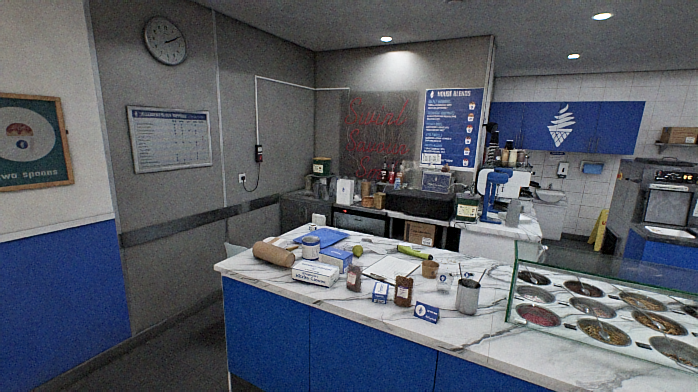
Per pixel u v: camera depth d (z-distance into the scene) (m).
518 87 5.020
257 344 1.739
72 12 1.763
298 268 1.565
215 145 2.734
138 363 2.179
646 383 0.991
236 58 2.810
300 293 1.455
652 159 2.940
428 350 1.243
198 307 2.787
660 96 4.269
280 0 2.299
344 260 1.649
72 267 1.923
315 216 3.373
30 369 1.808
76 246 1.927
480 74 3.044
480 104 3.087
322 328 1.487
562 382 0.990
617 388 0.968
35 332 1.806
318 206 3.387
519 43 3.193
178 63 2.305
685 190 2.710
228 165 2.890
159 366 2.159
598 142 4.409
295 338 1.587
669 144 4.099
